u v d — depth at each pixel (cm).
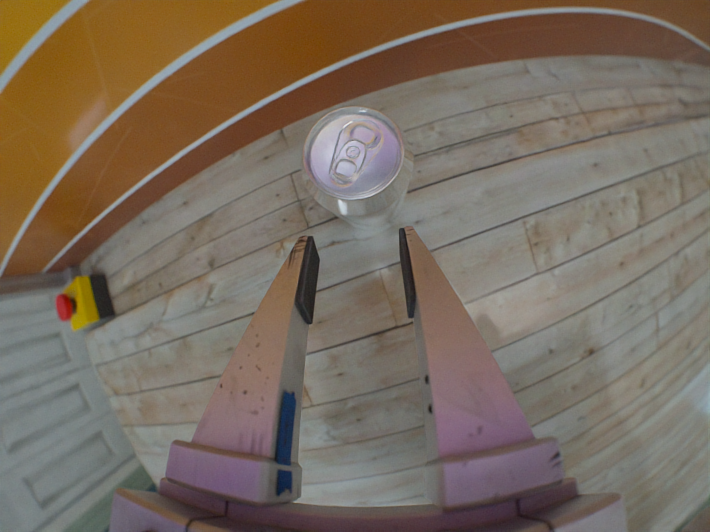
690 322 20.7
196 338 29.4
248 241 27.6
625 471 23.3
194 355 29.7
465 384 5.9
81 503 62.3
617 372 23.3
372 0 12.5
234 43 12.9
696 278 20.1
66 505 54.1
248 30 12.3
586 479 24.4
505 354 25.2
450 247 25.2
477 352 6.4
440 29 16.6
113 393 33.2
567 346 24.2
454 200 24.8
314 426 28.3
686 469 20.4
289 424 6.6
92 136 13.3
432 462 5.5
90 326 29.8
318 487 29.2
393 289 26.1
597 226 22.8
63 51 5.9
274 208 27.0
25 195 12.4
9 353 61.4
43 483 49.4
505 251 24.5
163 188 26.9
